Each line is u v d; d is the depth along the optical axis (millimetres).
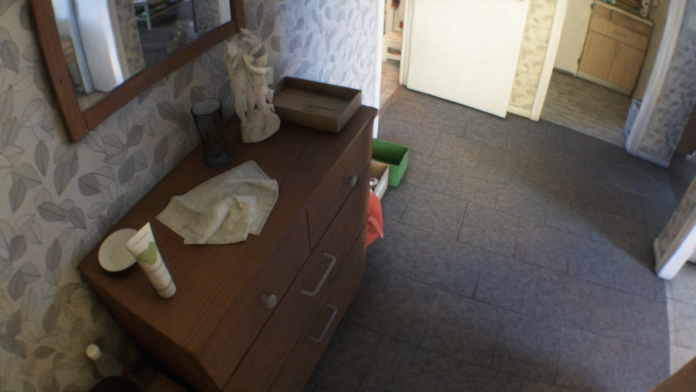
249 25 983
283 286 835
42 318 554
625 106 3105
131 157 738
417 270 1718
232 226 734
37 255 535
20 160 465
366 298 1606
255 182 792
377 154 2278
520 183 2177
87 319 685
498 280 1671
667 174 2316
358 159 1085
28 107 456
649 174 2302
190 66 829
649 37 2788
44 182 529
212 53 886
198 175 857
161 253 684
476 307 1568
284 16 1125
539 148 2456
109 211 710
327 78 1559
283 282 829
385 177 2016
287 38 1185
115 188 714
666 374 1189
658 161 2382
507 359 1375
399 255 1782
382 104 2788
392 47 3245
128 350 835
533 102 2662
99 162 654
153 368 877
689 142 2408
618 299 1544
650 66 2757
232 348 675
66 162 571
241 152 922
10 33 370
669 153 2297
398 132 2524
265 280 742
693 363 670
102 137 645
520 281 1663
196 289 631
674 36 1776
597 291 1592
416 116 2681
